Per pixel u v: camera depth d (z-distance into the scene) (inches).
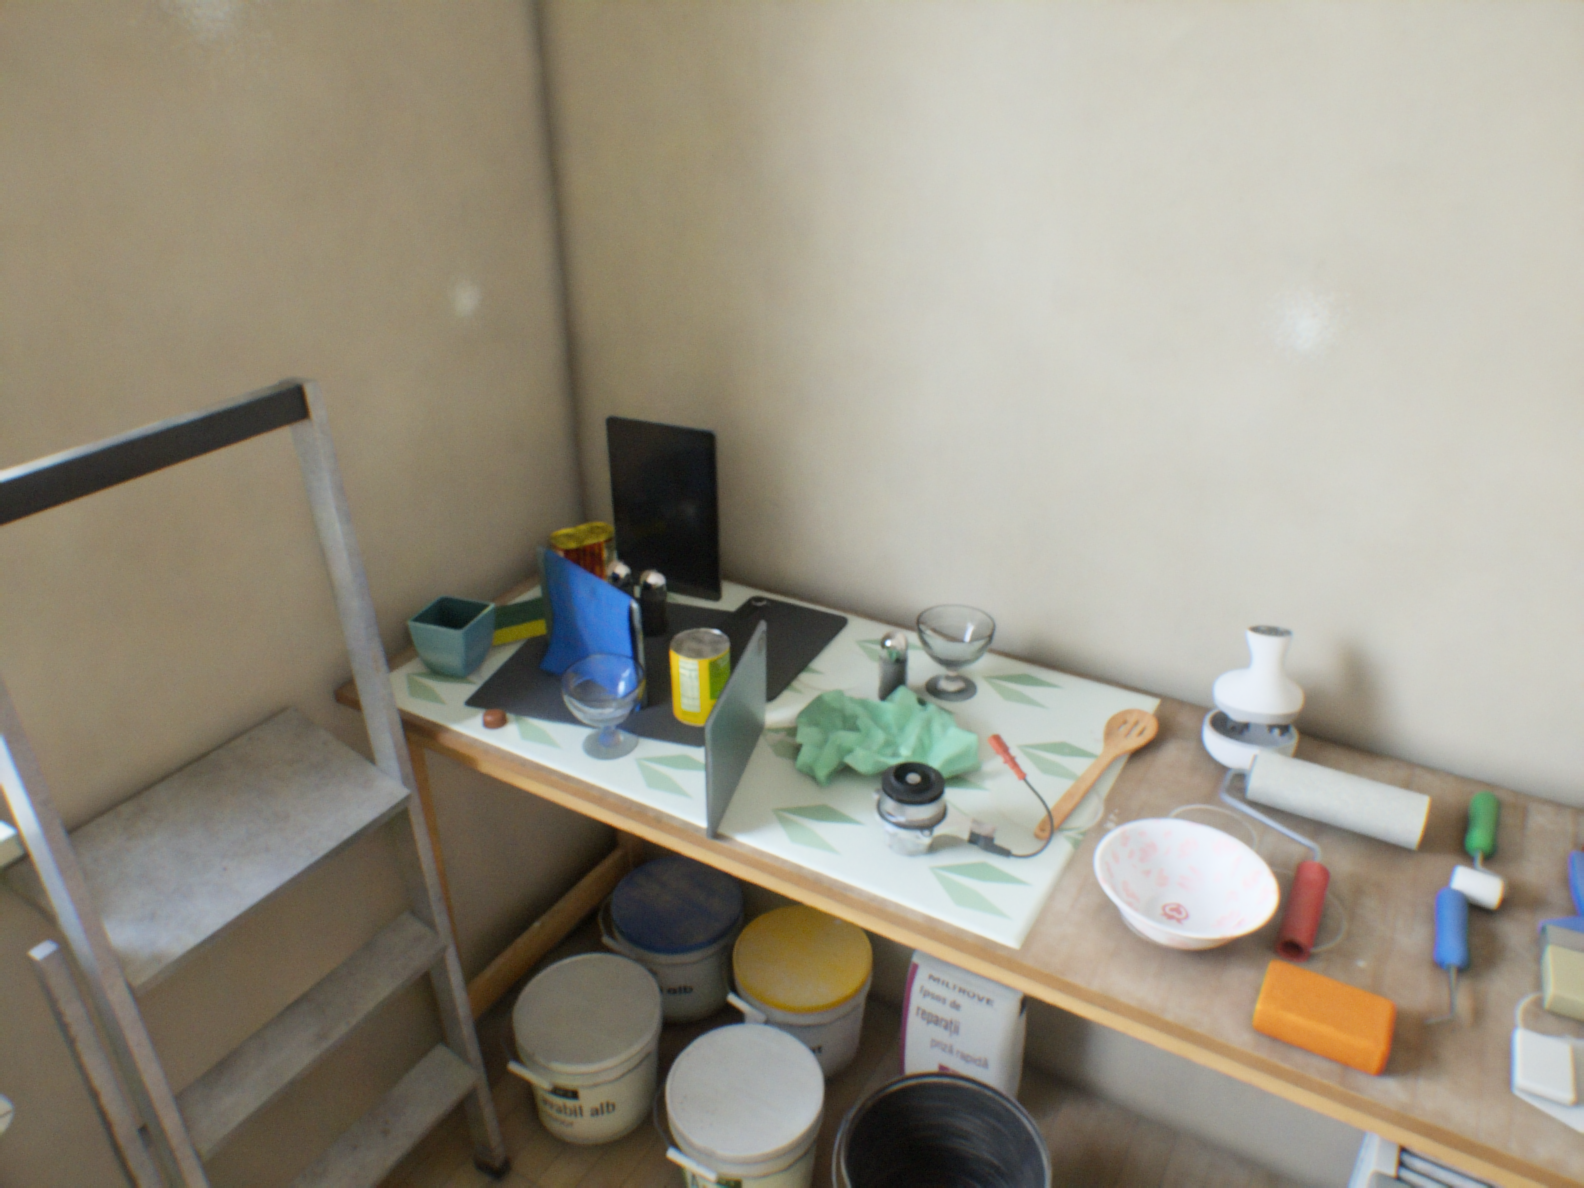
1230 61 49.39
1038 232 56.43
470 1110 70.30
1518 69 44.60
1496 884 47.56
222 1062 55.48
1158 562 60.12
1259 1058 41.67
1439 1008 43.52
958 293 59.77
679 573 72.18
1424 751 57.03
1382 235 49.12
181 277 51.40
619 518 72.16
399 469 64.77
